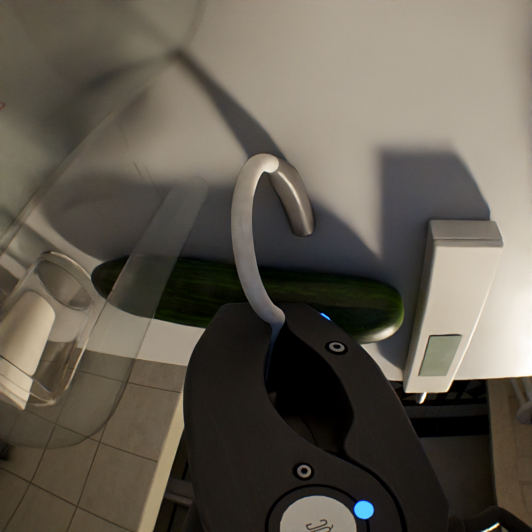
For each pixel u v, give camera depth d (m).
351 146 0.141
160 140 0.156
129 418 0.851
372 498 0.073
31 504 0.683
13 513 0.673
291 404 0.142
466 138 0.125
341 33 0.107
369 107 0.127
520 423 1.335
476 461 1.958
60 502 0.681
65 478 0.730
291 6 0.103
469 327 0.180
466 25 0.093
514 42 0.092
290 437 0.087
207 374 0.103
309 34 0.110
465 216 0.152
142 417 0.848
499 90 0.106
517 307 0.186
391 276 0.190
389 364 0.255
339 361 0.115
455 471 1.958
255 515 0.067
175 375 0.928
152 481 0.717
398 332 0.225
